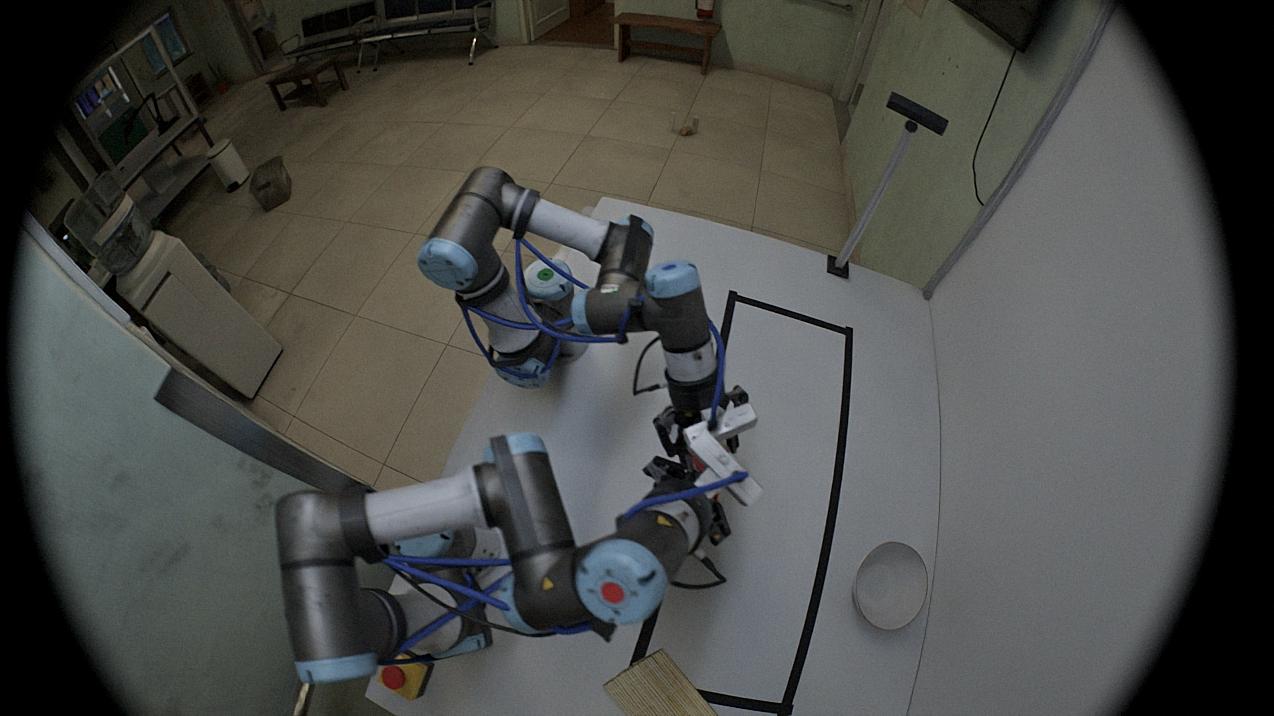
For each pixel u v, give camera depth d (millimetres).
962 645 460
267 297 1979
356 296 1964
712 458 422
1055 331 474
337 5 3423
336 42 3406
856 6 2479
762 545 678
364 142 2790
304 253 2150
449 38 3785
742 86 3203
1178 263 219
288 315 1908
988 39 819
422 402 1672
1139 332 290
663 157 2541
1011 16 593
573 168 2470
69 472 158
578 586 278
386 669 488
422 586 443
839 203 2374
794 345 886
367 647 267
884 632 580
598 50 3599
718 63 3419
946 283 884
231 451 371
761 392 829
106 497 199
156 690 206
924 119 591
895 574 625
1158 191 242
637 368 530
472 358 1782
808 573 648
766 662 572
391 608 327
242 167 2611
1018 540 444
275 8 3392
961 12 959
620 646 593
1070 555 328
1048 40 536
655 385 539
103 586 177
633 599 261
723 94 3087
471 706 528
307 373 1730
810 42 2934
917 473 733
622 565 265
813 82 3249
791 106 3051
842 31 2726
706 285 965
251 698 369
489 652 580
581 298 525
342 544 298
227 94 4388
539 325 548
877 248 1773
